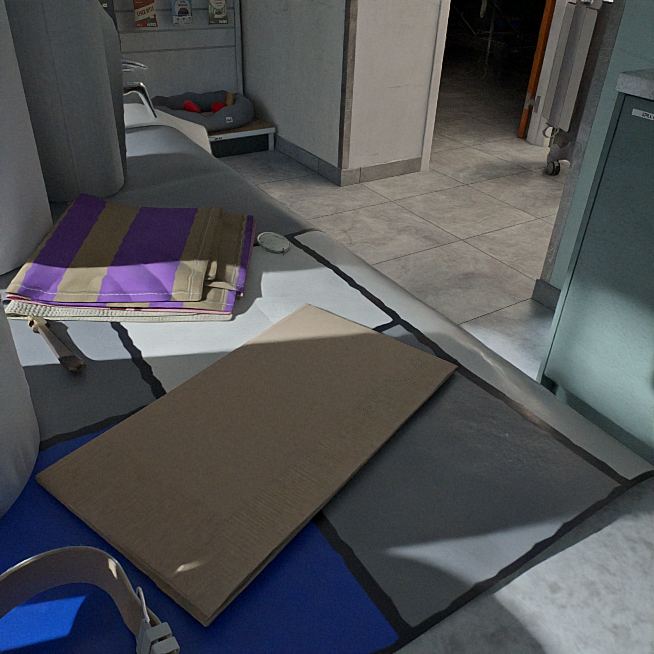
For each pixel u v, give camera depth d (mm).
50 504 267
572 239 2065
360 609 232
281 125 3522
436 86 3180
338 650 218
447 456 299
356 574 244
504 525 266
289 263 461
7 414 256
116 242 452
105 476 274
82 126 513
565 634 227
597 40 3057
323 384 334
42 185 459
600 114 1858
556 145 3375
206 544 241
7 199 416
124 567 242
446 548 255
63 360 344
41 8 459
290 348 362
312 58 3073
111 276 410
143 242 453
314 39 3014
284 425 306
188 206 537
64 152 517
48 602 229
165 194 557
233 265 439
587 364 1575
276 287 430
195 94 3537
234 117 3390
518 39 5821
